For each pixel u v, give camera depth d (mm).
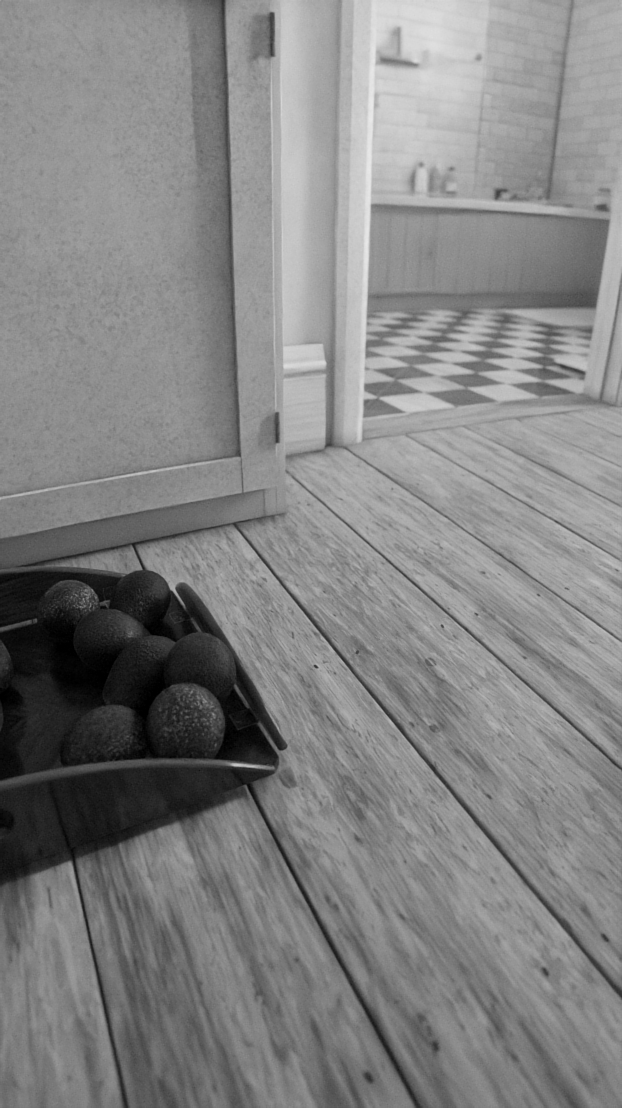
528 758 623
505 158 3718
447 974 436
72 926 460
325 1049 390
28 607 778
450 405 1692
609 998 417
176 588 828
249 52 728
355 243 1191
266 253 861
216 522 1048
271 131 786
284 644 782
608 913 475
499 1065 381
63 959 436
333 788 590
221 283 861
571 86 3576
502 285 3338
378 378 1929
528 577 926
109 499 926
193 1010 410
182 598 812
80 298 789
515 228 3208
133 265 799
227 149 780
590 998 417
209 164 780
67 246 753
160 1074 373
